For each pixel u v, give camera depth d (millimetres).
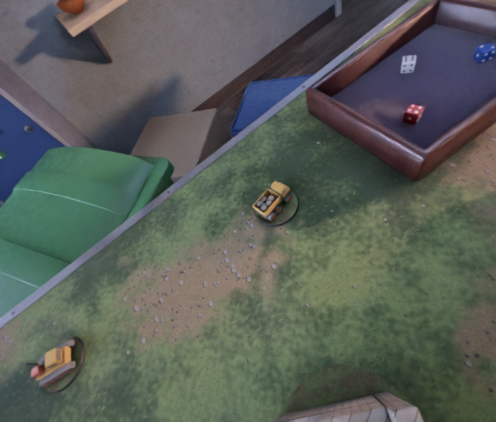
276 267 295
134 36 1464
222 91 1970
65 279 382
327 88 376
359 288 259
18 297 518
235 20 1720
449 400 201
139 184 638
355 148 344
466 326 220
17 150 1095
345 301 257
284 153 377
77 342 320
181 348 282
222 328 279
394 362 222
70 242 563
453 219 265
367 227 287
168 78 1699
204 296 304
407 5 461
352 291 259
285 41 2021
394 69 381
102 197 605
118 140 1755
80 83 1452
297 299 271
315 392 225
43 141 1128
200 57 1735
